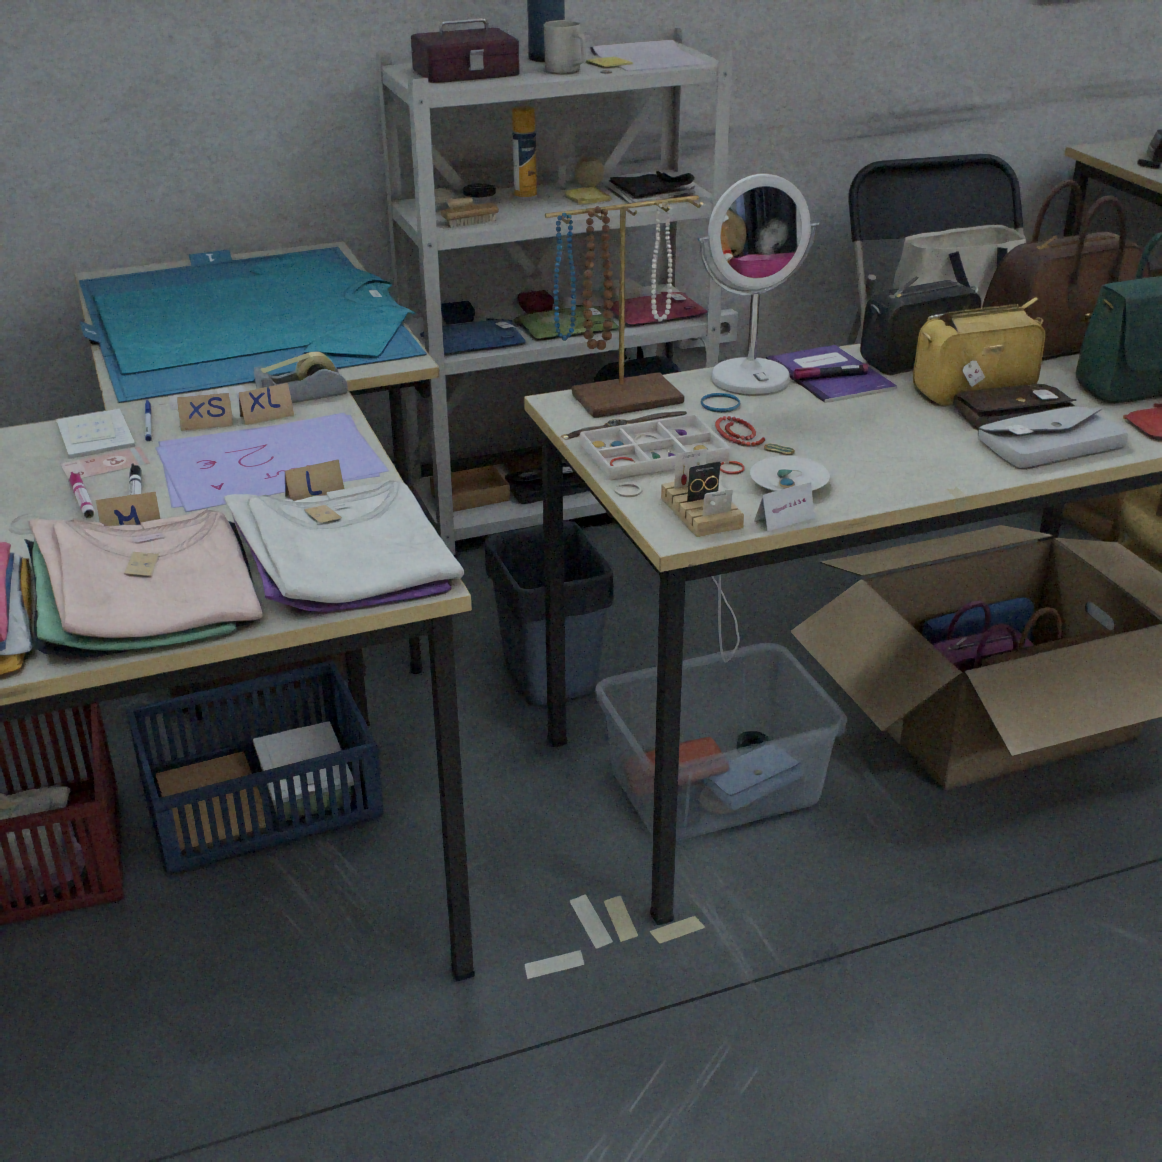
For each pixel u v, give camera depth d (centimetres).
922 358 247.8
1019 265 259.7
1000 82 383.0
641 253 370.1
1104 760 282.8
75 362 332.5
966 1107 213.1
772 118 364.7
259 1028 226.8
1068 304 260.4
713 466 211.9
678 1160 205.7
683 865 258.0
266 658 192.3
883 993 232.1
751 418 244.3
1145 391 248.0
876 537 220.2
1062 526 363.3
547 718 295.8
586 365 380.3
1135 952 239.3
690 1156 206.2
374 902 250.6
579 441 237.2
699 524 208.6
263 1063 220.9
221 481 225.6
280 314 291.1
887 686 267.4
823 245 388.1
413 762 283.8
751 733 287.0
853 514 215.1
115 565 196.4
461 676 308.9
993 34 375.4
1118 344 242.1
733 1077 218.1
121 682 186.4
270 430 241.5
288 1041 224.5
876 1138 208.6
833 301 398.0
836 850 261.1
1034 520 366.0
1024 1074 218.1
